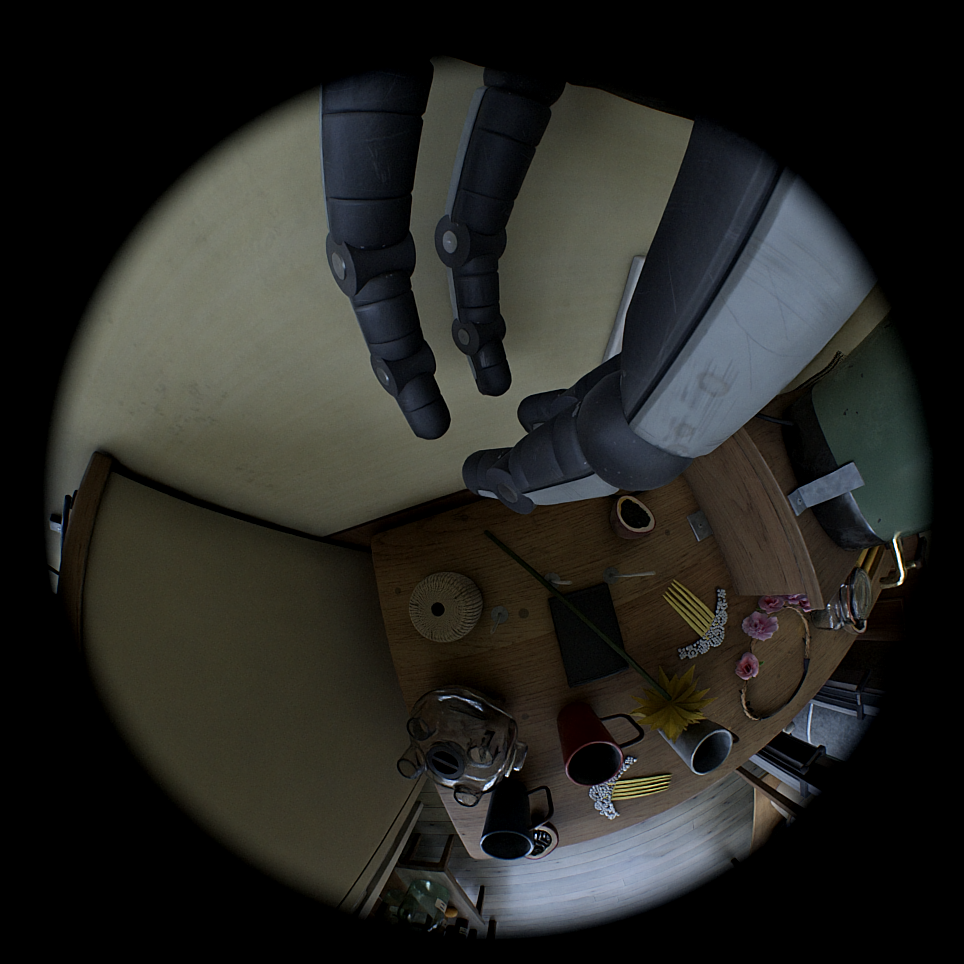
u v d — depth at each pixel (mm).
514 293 95
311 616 224
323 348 90
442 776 128
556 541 288
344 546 365
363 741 194
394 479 224
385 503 266
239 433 107
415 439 180
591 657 224
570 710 199
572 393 69
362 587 349
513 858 87
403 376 64
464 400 157
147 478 85
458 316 73
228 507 162
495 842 107
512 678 235
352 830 93
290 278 56
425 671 247
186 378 62
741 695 165
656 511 282
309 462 159
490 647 251
